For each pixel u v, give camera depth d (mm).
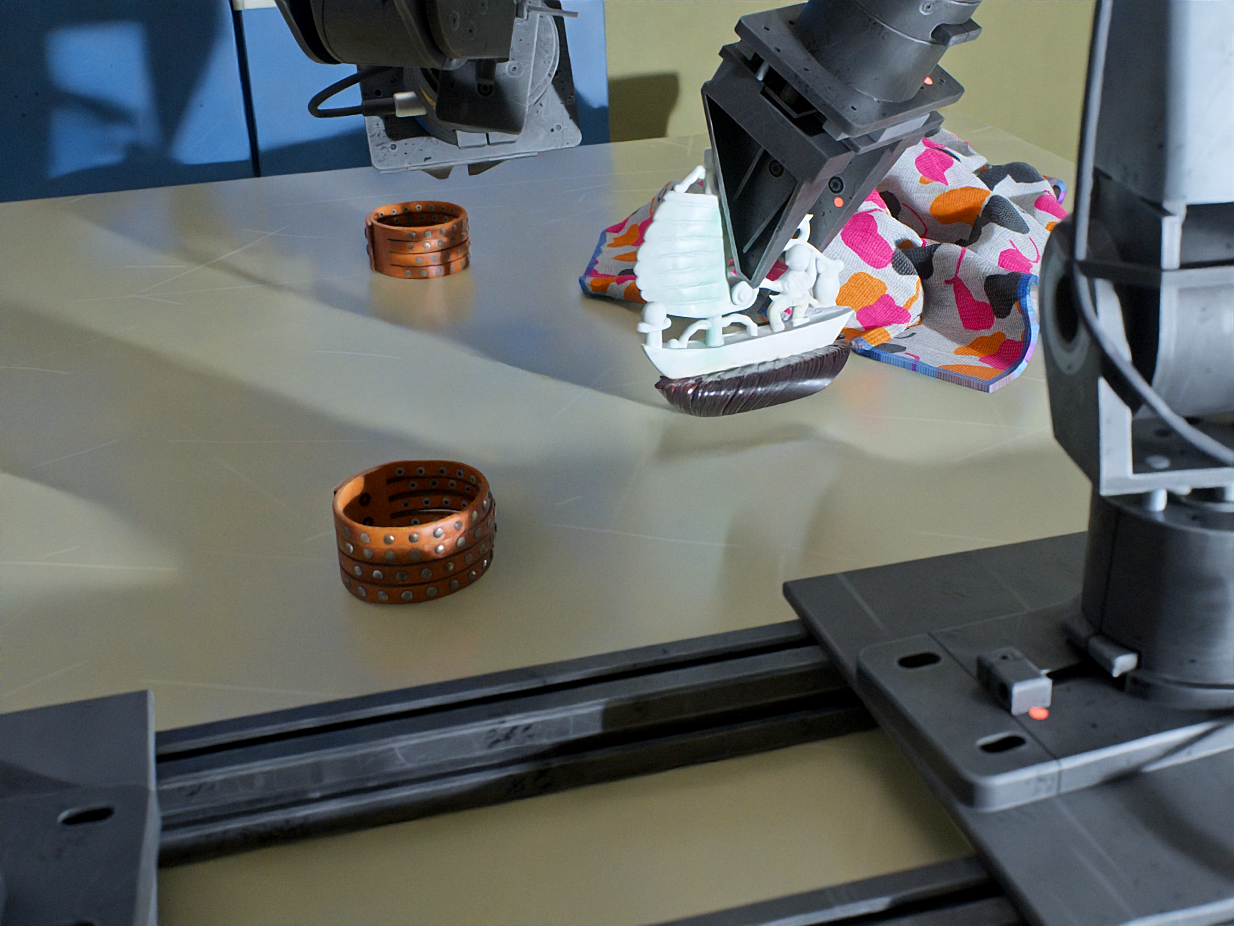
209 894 471
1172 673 461
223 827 481
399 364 860
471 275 996
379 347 884
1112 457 442
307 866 481
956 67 1981
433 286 979
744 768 519
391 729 492
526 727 497
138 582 646
